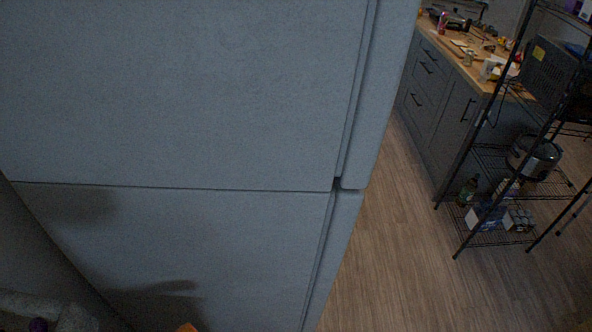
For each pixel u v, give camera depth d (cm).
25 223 59.5
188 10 31.7
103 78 36.7
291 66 37.1
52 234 62.1
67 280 75.0
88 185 51.3
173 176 49.7
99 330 89.5
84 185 51.2
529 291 163.8
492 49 202.1
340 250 66.2
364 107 41.5
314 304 87.1
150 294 82.7
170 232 60.7
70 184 51.1
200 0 31.0
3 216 52.4
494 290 165.3
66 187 51.1
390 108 41.7
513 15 353.7
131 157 46.5
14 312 30.9
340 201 55.0
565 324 145.8
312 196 53.7
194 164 48.0
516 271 174.6
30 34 31.2
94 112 40.3
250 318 94.7
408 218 203.8
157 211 56.0
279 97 40.1
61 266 72.7
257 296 82.3
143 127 42.6
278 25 33.4
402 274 173.3
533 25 462.0
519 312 154.1
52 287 67.9
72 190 51.7
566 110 107.6
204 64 36.5
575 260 179.6
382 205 211.0
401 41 34.7
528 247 188.3
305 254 67.0
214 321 97.2
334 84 38.9
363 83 39.5
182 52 35.2
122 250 65.9
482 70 156.0
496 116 163.2
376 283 168.8
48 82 36.3
